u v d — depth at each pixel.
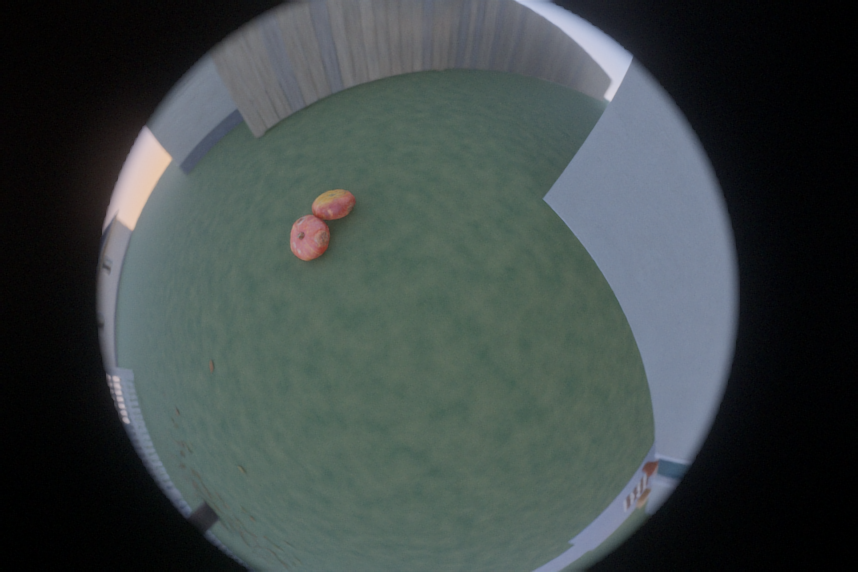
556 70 1.501
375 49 0.828
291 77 0.708
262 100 0.733
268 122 0.988
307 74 0.778
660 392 0.440
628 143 0.244
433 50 1.034
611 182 0.428
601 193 0.505
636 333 0.619
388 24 0.527
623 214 0.457
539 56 1.150
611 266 0.651
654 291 0.440
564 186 0.658
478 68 1.462
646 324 0.534
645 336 0.555
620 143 0.277
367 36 0.624
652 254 0.393
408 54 1.020
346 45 0.652
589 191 0.555
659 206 0.266
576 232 0.758
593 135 0.358
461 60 1.270
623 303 0.660
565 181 0.635
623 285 0.622
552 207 0.802
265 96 0.717
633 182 0.330
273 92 0.737
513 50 1.083
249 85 0.488
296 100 0.981
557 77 1.740
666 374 0.400
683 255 0.225
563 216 0.775
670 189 0.177
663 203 0.240
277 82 0.665
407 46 0.900
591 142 0.389
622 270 0.595
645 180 0.272
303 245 0.637
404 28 0.627
